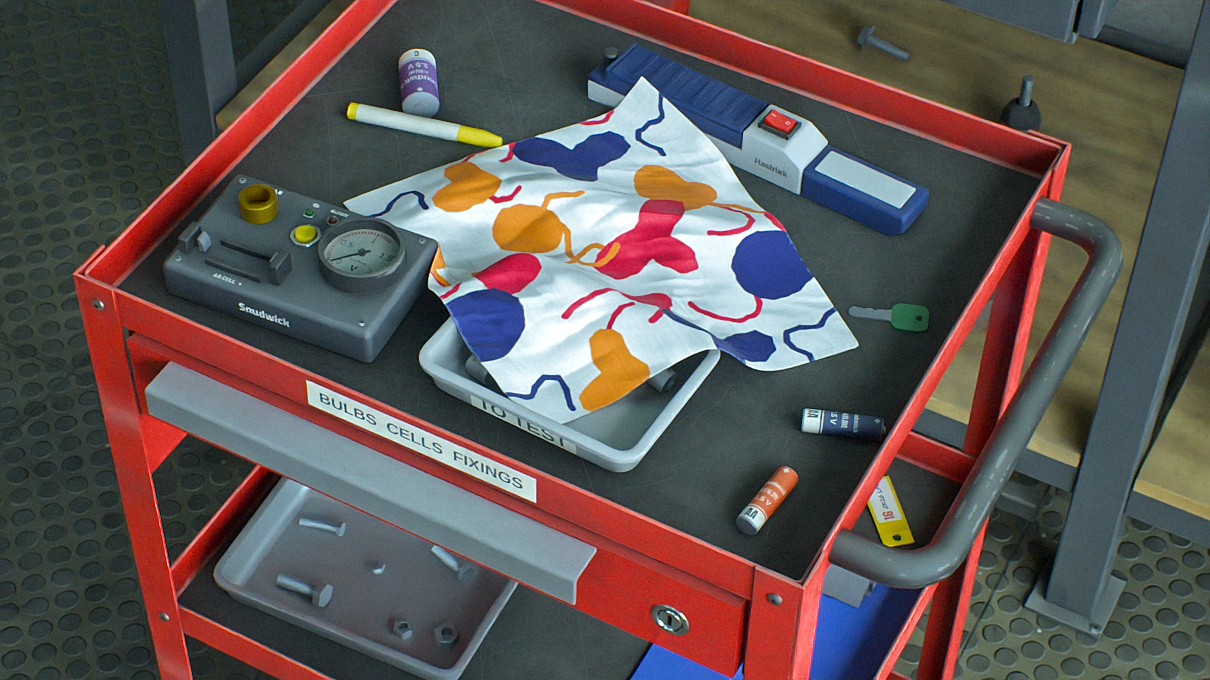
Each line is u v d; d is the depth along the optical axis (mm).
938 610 1900
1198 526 2097
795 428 1370
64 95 2793
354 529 1726
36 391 2454
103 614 2250
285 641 1658
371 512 1361
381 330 1391
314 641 1658
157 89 2803
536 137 1548
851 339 1420
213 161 1503
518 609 1681
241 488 1720
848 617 1676
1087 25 1782
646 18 1614
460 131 1538
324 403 1367
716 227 1467
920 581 1274
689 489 1336
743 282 1453
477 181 1495
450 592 1686
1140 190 2363
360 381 1392
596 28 1632
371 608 1675
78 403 2443
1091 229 1463
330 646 1655
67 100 2786
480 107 1571
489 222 1485
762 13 2558
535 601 1686
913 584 1275
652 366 1368
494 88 1585
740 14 2557
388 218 1481
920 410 1378
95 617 2247
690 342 1371
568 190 1487
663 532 1281
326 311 1389
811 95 1583
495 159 1528
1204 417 2145
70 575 2282
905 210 1472
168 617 1654
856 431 1356
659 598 1320
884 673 1627
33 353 2492
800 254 1474
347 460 1361
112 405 1492
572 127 1556
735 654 1320
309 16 2573
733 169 1530
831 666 1645
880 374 1402
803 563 1299
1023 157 1526
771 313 1435
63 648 2221
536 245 1475
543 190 1488
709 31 1592
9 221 2637
